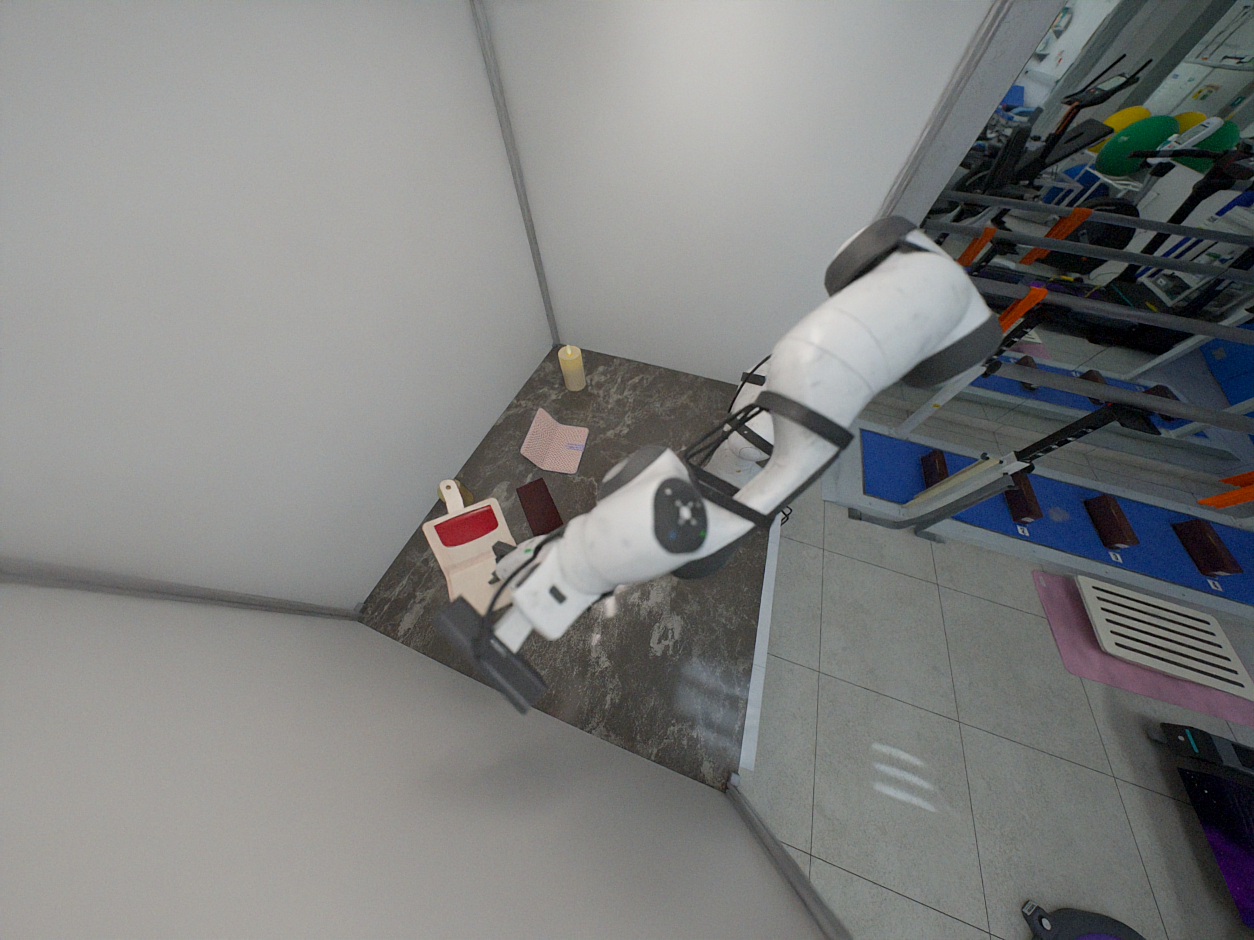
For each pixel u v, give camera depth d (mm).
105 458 351
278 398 495
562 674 685
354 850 195
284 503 544
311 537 603
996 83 1084
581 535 295
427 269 679
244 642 400
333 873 176
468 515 476
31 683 207
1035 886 973
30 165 267
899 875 993
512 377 1101
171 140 332
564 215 886
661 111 644
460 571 479
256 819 187
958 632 1399
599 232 895
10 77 248
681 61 577
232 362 432
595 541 272
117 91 294
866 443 1925
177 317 374
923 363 338
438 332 756
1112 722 1208
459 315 801
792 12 493
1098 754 1155
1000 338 309
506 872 226
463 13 581
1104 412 929
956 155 1222
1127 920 928
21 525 311
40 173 272
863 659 1345
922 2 447
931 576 1540
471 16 596
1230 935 905
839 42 501
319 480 590
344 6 427
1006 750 1167
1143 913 934
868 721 1225
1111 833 1036
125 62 293
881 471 1813
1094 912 939
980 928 927
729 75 572
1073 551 1546
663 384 1187
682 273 916
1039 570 1553
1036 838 1034
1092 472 1888
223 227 388
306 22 399
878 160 598
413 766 304
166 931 125
